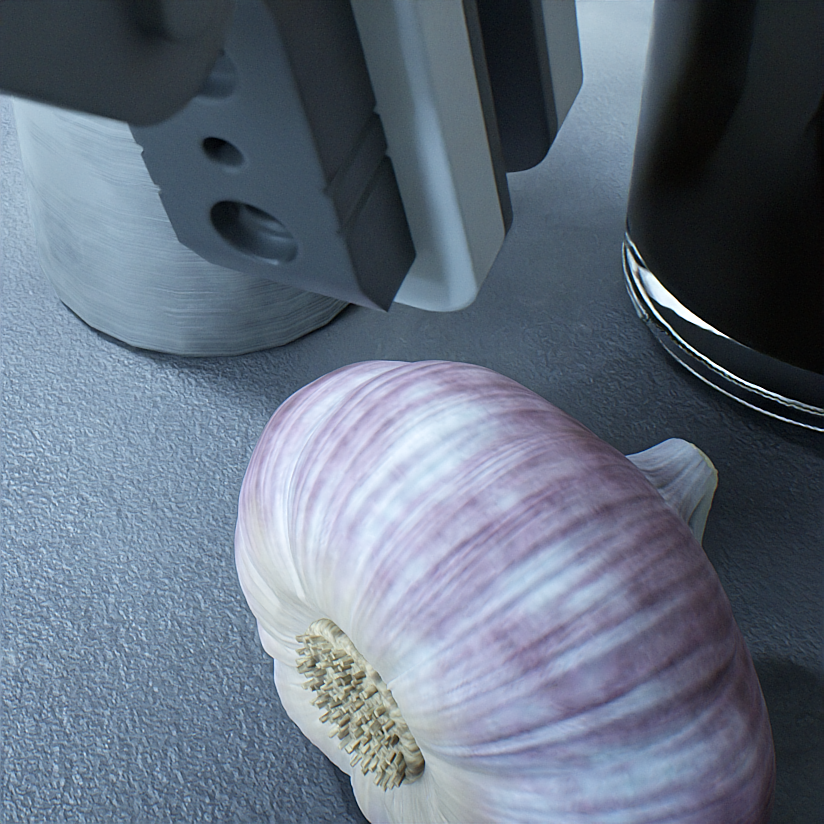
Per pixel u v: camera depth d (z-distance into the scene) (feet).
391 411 0.489
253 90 0.275
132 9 0.188
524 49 0.330
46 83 0.177
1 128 0.910
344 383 0.530
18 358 0.762
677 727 0.444
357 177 0.298
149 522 0.679
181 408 0.729
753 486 0.675
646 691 0.441
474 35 0.296
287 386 0.735
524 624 0.445
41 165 0.717
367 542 0.472
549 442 0.478
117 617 0.643
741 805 0.447
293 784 0.584
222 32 0.208
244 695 0.613
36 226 0.777
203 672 0.621
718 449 0.691
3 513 0.689
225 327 0.730
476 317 0.761
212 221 0.322
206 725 0.604
